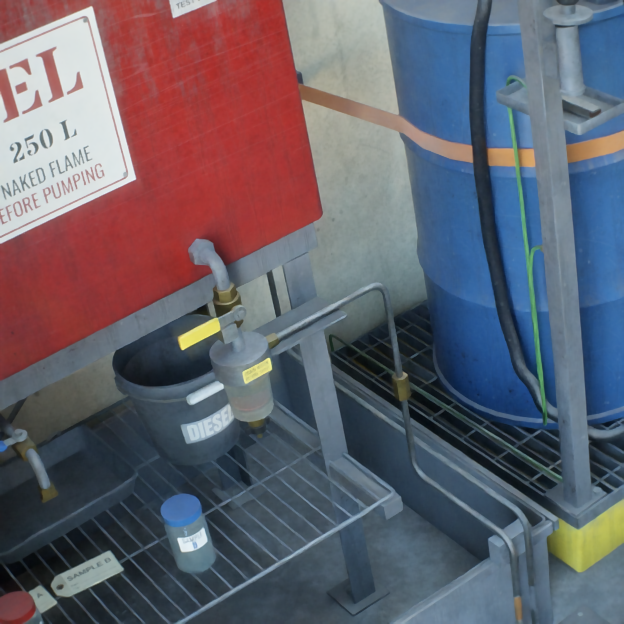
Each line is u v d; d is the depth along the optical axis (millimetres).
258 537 2859
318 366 2351
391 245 3230
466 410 2908
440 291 2801
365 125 3051
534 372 2740
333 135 3011
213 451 2490
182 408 2404
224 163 2073
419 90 2532
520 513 2309
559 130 2173
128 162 1974
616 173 2500
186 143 2020
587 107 2190
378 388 3037
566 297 2335
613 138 2453
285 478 3003
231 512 2939
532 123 2180
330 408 2405
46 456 2558
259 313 3080
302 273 2254
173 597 2750
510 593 2439
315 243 2246
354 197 3111
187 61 1968
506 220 2562
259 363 2124
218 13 1966
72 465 2555
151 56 1931
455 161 2548
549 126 2157
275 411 2610
